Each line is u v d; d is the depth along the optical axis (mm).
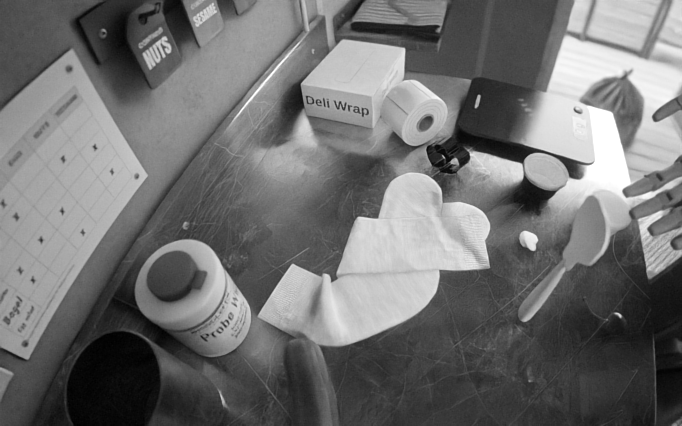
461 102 596
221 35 395
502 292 395
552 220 446
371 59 576
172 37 300
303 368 319
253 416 334
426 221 446
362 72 553
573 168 497
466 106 560
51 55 207
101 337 258
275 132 558
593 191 470
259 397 345
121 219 324
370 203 478
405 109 479
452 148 472
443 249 423
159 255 323
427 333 375
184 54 348
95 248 298
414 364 357
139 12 255
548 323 369
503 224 447
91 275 298
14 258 214
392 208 466
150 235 346
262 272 428
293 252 442
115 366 288
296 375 317
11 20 167
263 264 435
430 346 366
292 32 558
